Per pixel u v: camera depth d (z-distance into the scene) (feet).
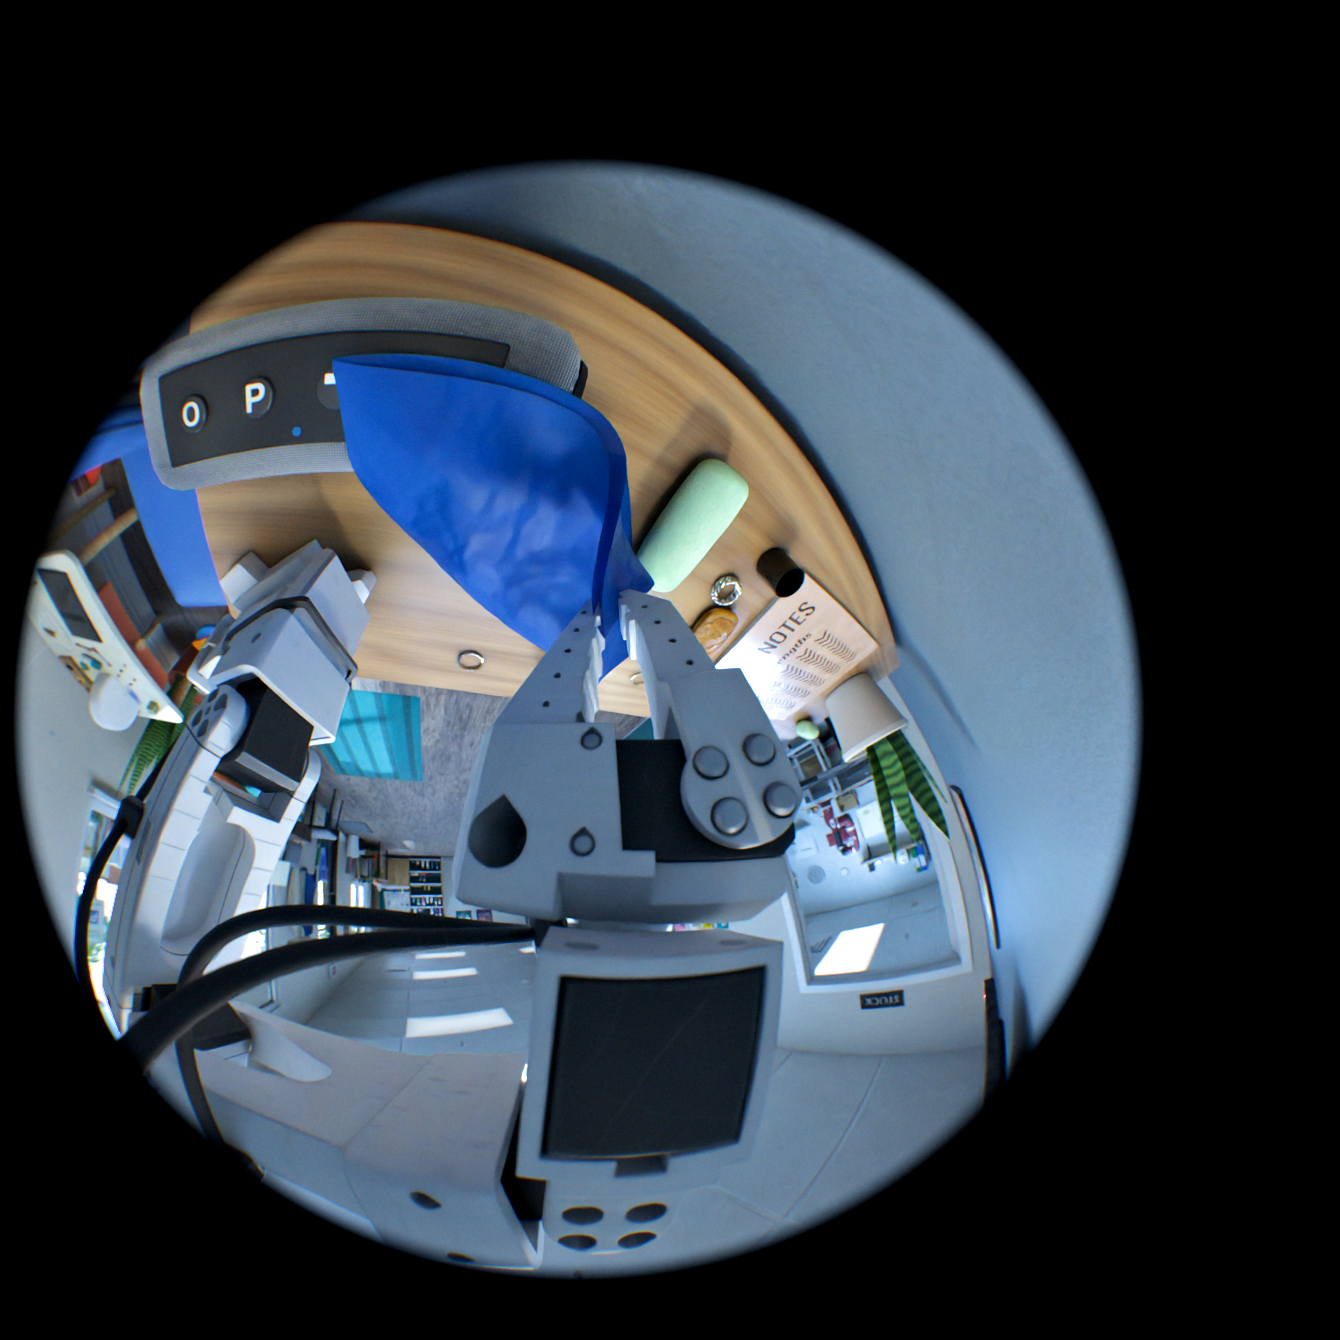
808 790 9.951
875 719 1.048
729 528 0.515
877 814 8.736
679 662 0.240
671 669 0.237
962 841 1.879
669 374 0.252
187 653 1.918
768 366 0.215
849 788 8.899
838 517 0.464
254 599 0.349
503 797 0.184
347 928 11.111
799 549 0.557
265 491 0.247
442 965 14.173
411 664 0.719
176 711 1.405
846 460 0.315
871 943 5.084
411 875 21.643
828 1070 1.780
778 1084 2.056
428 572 0.511
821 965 5.602
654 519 0.493
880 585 0.779
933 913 4.097
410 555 0.468
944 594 0.334
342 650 0.340
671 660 0.243
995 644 0.219
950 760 1.282
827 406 0.212
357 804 8.975
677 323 0.219
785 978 3.777
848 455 0.293
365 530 0.395
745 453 0.366
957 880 1.759
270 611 0.227
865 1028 1.944
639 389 0.277
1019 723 0.210
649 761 0.190
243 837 0.209
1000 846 0.478
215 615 2.072
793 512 0.469
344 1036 4.204
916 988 1.600
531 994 9.637
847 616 0.765
